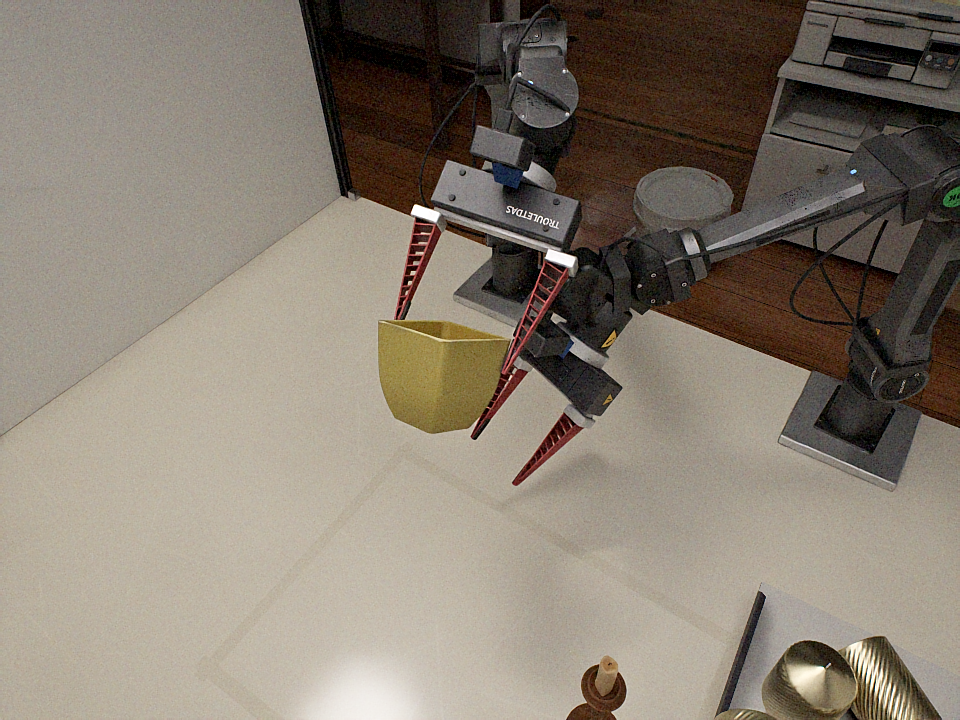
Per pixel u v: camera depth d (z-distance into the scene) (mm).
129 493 974
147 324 1186
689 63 3518
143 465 1005
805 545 884
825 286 2352
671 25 3836
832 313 2262
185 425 1053
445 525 920
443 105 2919
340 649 816
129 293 1134
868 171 685
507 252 1140
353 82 3515
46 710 786
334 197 1445
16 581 892
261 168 1257
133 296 1142
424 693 779
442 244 1335
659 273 718
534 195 629
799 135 2244
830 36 2056
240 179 1228
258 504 953
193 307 1235
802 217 696
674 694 770
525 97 579
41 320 1033
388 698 777
